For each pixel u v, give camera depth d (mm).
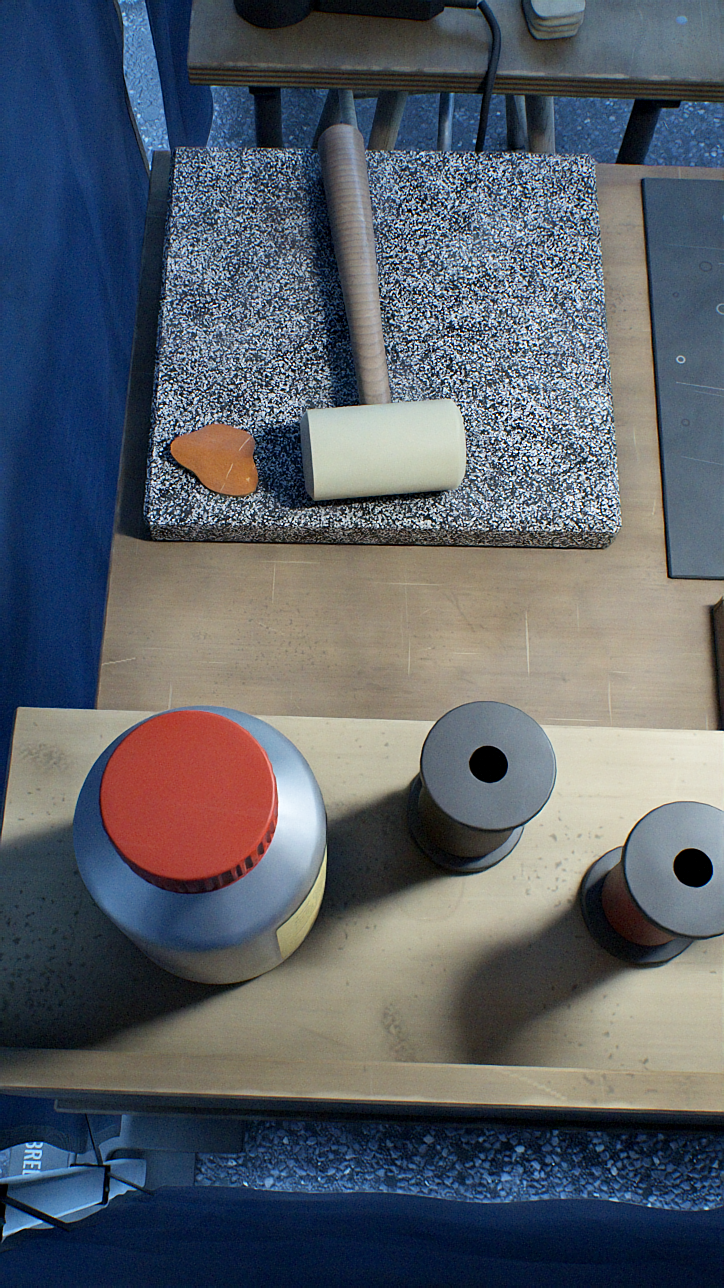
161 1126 1424
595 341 786
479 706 398
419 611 755
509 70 1107
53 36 956
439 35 1120
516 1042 427
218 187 826
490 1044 426
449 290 798
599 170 870
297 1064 379
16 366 905
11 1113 923
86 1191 1066
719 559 763
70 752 461
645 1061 425
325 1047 426
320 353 782
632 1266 785
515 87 1121
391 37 1119
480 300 796
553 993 432
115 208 1254
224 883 335
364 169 800
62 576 1082
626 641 749
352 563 765
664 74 1106
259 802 327
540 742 394
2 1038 426
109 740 463
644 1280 715
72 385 1056
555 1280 700
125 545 769
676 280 833
